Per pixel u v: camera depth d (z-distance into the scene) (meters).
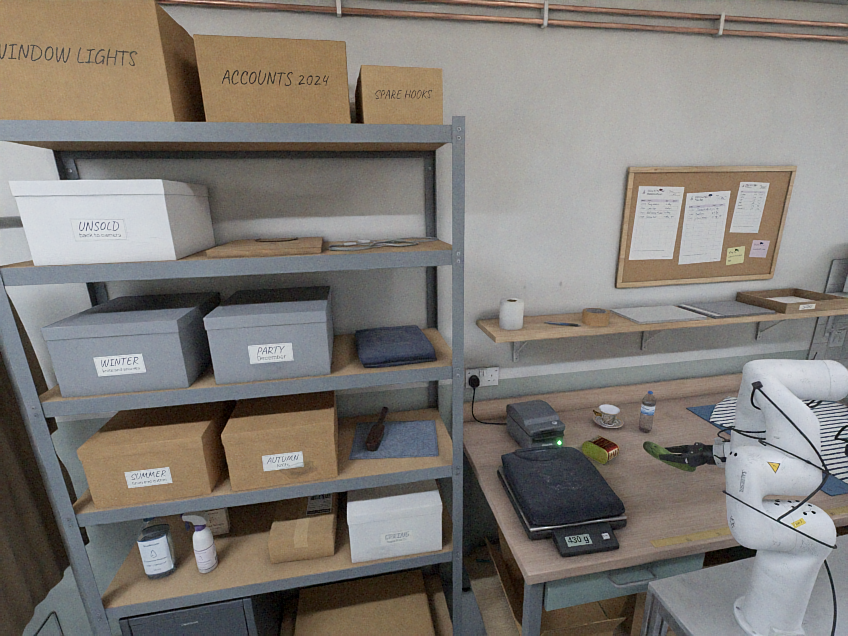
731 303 1.845
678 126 1.648
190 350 1.202
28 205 0.989
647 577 1.201
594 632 1.463
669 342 1.924
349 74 1.390
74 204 1.007
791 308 1.700
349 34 1.359
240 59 1.019
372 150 1.439
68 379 1.117
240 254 1.117
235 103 1.042
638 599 1.528
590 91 1.549
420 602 1.821
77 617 1.757
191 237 1.209
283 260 1.116
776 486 0.809
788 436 0.824
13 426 1.284
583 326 1.593
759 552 0.884
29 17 0.920
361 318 1.627
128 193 1.021
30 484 1.337
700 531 1.200
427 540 1.479
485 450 1.609
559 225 1.670
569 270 1.732
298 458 1.302
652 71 1.570
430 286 1.633
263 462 1.282
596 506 1.174
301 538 1.442
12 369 1.161
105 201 1.018
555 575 1.090
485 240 1.632
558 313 1.778
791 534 0.797
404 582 1.919
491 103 1.497
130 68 0.973
